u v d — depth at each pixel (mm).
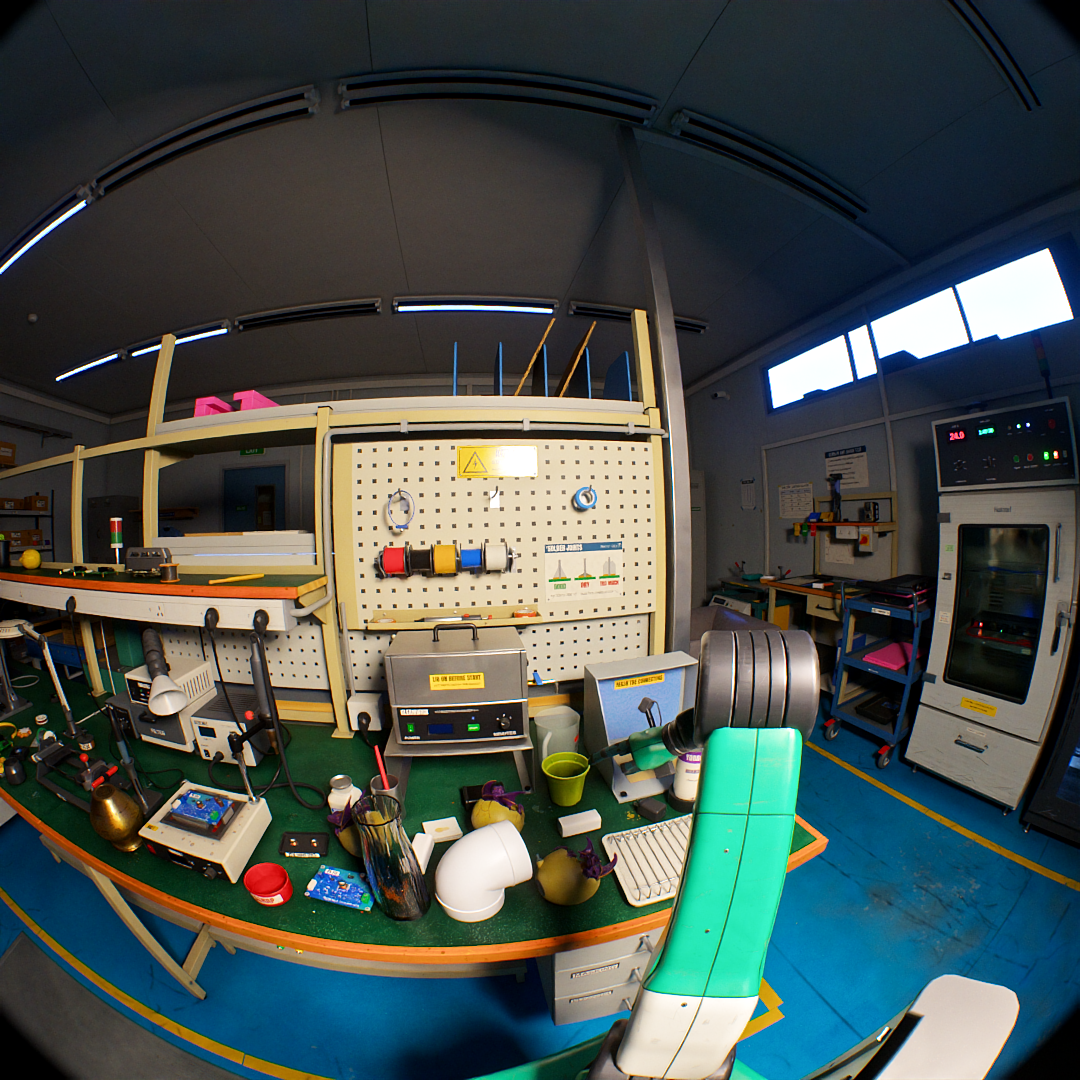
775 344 2955
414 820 593
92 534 2873
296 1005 378
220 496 3669
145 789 428
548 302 2675
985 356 1123
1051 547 588
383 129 1039
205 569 826
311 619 937
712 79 759
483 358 3813
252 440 1041
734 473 3853
